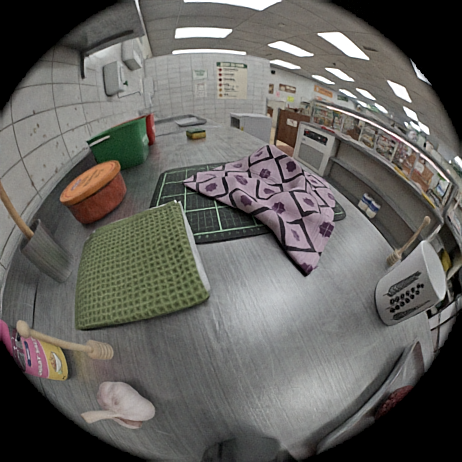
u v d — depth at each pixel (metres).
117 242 0.174
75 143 0.295
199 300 0.127
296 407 0.053
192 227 0.207
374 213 1.233
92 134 0.400
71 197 0.169
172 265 0.153
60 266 0.127
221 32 1.325
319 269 0.159
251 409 0.059
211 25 1.005
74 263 0.159
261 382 0.081
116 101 0.597
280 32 1.053
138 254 0.161
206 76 1.743
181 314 0.130
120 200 0.252
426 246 0.064
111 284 0.132
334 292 0.136
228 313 0.132
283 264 0.168
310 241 0.185
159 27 0.760
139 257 0.159
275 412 0.053
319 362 0.085
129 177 0.335
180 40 1.539
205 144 0.483
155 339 0.109
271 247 0.185
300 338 0.107
